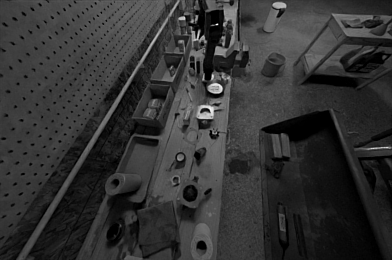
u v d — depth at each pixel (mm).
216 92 870
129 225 545
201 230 461
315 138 1220
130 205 580
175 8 1029
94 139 481
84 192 499
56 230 419
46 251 399
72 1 351
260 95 1830
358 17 1413
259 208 1185
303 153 1323
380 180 1259
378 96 1745
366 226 759
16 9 261
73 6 355
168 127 767
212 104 826
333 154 1023
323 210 1034
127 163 664
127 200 547
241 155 1428
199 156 661
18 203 306
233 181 1303
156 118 749
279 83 1928
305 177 1233
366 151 998
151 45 769
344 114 1630
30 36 285
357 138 1472
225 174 1338
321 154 1130
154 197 592
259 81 1963
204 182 614
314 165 1186
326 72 1706
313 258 990
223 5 1460
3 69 256
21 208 312
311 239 1041
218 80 894
